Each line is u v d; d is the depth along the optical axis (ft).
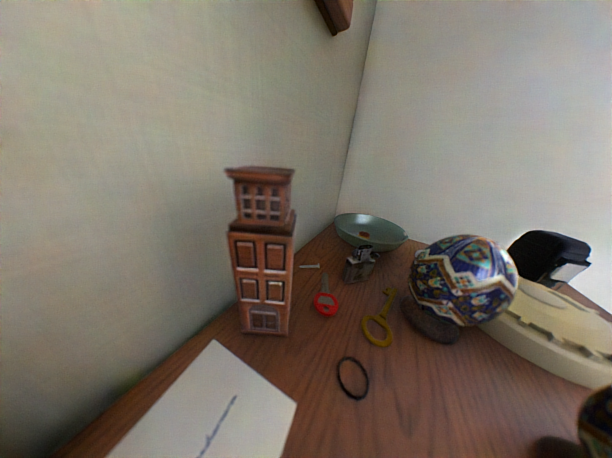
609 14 0.514
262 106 0.414
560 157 0.650
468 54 0.695
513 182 0.742
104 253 0.248
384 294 0.552
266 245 0.278
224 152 0.364
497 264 0.309
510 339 0.400
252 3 0.321
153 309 0.334
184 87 0.270
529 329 0.382
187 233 0.347
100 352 0.280
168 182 0.291
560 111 0.617
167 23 0.232
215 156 0.349
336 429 0.266
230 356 0.349
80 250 0.226
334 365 0.349
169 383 0.303
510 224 0.791
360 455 0.244
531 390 0.334
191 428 0.255
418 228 1.028
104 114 0.209
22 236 0.186
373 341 0.391
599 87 0.561
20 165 0.173
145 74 0.229
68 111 0.187
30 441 0.240
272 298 0.334
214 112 0.321
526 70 0.629
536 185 0.707
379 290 0.568
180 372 0.319
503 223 0.804
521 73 0.638
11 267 0.186
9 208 0.175
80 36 0.180
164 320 0.361
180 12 0.240
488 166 0.769
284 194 0.244
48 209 0.195
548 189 0.693
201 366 0.329
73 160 0.200
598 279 0.696
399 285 0.600
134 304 0.302
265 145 0.463
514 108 0.674
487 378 0.348
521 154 0.703
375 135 0.993
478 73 0.697
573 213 0.677
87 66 0.189
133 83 0.222
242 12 0.311
